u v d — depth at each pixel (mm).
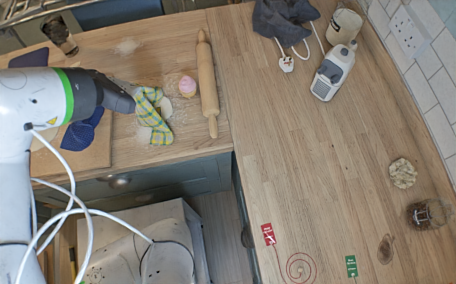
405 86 781
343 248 653
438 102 668
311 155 754
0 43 2162
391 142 770
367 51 912
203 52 833
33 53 910
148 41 926
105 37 937
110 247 601
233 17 972
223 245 1499
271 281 624
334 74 695
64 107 395
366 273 627
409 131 785
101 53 906
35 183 717
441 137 678
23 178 383
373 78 864
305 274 629
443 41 607
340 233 668
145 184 1090
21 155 389
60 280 1402
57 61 896
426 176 726
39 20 2256
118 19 1154
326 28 953
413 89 758
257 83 853
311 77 863
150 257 483
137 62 888
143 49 911
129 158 749
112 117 803
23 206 360
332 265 637
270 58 894
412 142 770
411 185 704
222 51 906
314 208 694
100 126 773
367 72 874
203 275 1240
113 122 796
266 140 772
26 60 897
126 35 939
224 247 1494
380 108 817
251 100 827
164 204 870
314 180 724
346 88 846
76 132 740
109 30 951
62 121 410
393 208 691
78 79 421
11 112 317
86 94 431
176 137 776
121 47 916
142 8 1134
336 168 738
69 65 888
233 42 922
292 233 669
